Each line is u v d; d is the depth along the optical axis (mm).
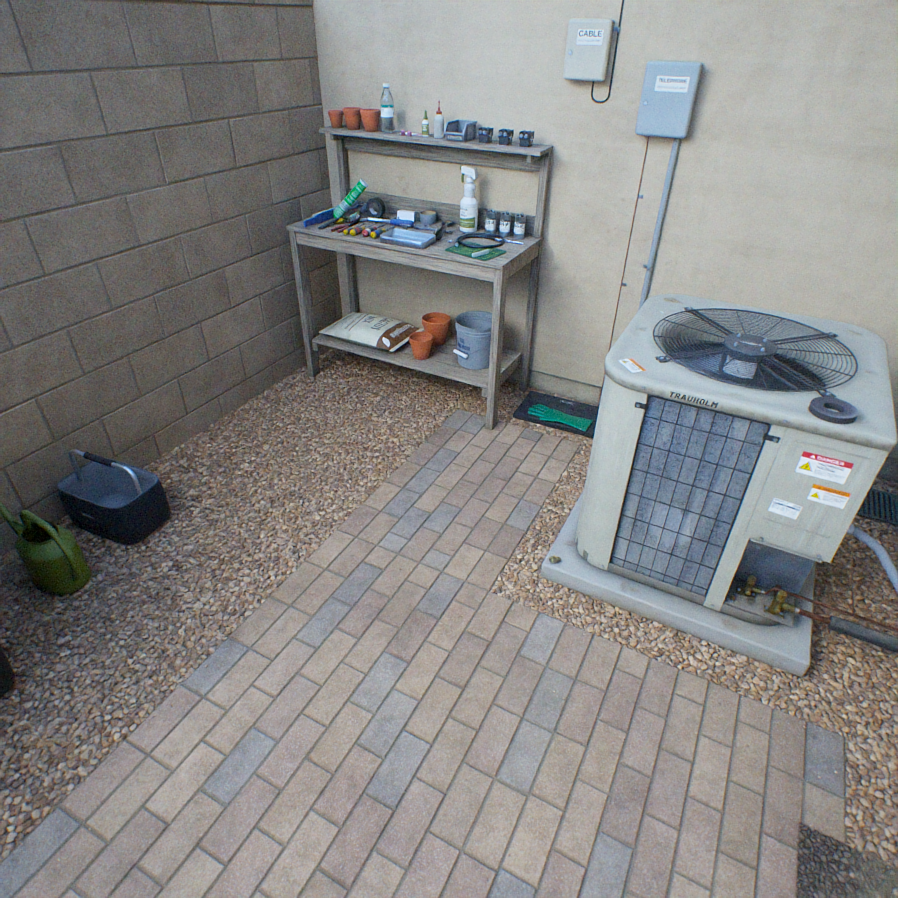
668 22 2368
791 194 2459
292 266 3363
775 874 1529
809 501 1734
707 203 2613
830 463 1652
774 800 1672
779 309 2690
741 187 2526
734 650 2050
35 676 1952
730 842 1584
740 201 2553
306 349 3489
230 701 1888
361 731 1813
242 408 3282
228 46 2634
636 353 1932
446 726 1827
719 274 2732
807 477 1702
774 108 2348
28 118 2049
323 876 1509
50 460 2446
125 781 1693
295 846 1562
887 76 2160
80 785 1682
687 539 2023
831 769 1744
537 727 1830
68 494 2378
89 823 1605
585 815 1631
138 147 2407
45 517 2498
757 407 1666
